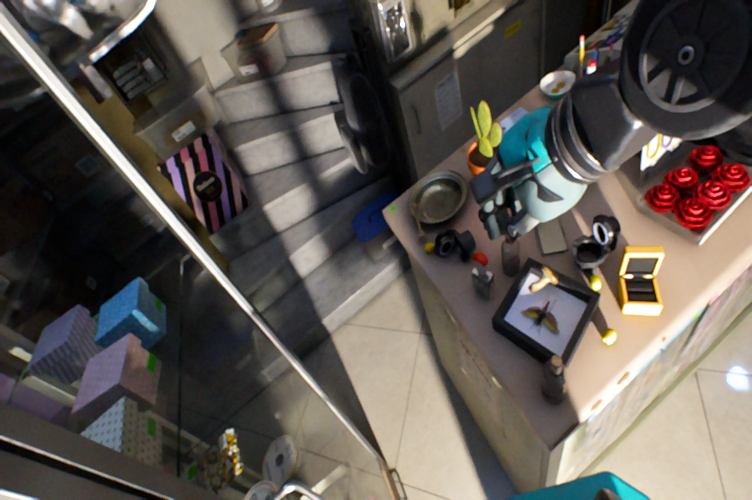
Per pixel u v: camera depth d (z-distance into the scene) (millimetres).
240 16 2146
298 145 2100
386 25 1372
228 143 2206
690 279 621
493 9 1617
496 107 1892
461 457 1420
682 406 1258
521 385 623
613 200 769
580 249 713
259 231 2125
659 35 166
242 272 2073
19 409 213
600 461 1163
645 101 182
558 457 723
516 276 749
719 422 1198
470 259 817
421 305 1902
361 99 1442
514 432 862
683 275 629
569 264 721
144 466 282
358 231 1939
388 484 1304
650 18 168
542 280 671
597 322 637
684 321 597
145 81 1754
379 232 1873
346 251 2140
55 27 440
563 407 580
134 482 266
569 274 708
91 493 231
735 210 661
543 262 745
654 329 597
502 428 978
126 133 1787
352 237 2184
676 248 661
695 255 641
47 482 209
